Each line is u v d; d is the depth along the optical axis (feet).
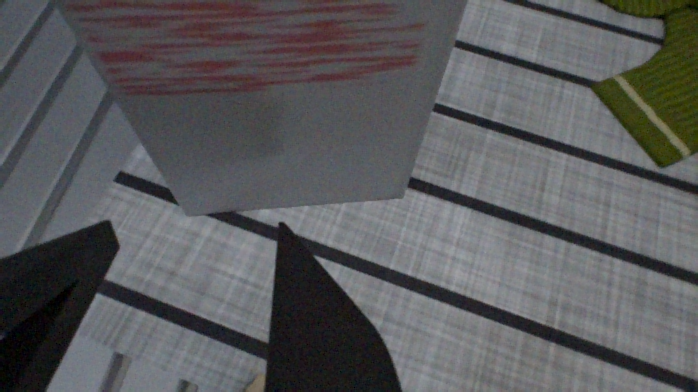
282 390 0.219
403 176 0.907
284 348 0.249
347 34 0.561
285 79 0.618
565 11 1.264
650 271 0.946
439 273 0.924
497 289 0.915
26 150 1.011
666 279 0.940
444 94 1.121
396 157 0.839
